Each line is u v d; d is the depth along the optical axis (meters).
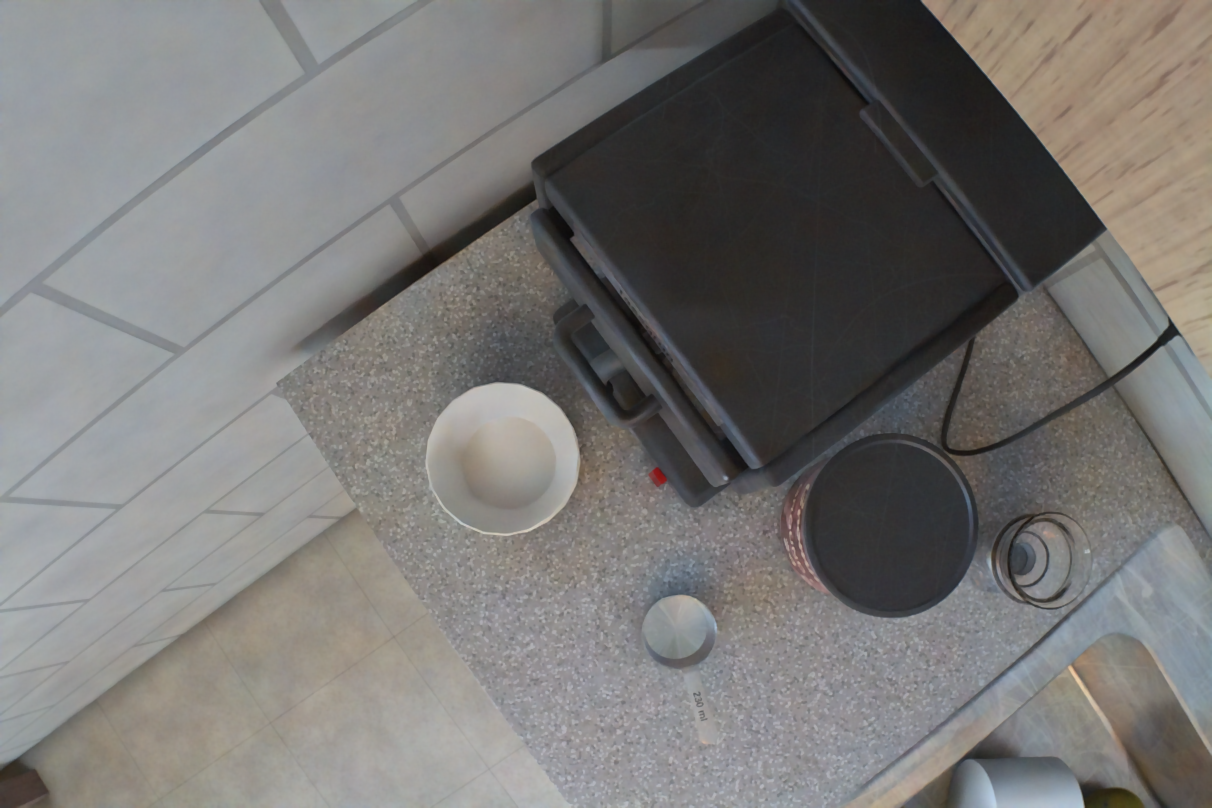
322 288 0.723
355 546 1.636
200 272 0.569
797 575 0.732
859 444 0.624
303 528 1.499
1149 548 0.729
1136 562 0.727
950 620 0.726
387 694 1.602
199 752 1.585
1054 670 0.718
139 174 0.436
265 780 1.579
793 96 0.431
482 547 0.735
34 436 0.593
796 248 0.421
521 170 0.773
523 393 0.679
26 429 0.576
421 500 0.740
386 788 1.579
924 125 0.417
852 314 0.417
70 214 0.422
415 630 1.617
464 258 0.766
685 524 0.737
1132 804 0.805
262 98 0.452
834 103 0.431
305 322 0.761
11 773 1.574
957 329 0.416
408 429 0.748
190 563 1.203
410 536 0.736
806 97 0.431
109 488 0.775
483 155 0.698
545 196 0.455
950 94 0.419
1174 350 0.643
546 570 0.733
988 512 0.738
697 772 0.712
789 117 0.430
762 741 0.715
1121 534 0.735
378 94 0.524
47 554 0.802
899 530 0.619
